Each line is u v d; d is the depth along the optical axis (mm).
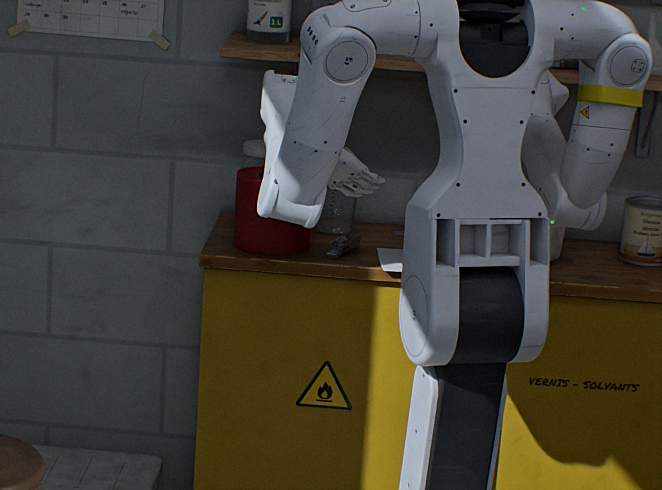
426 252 2716
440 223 2761
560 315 3326
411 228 2779
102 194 3667
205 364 3391
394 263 3344
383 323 3350
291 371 3385
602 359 3343
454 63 2678
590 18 2740
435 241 2695
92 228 3686
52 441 3812
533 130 3006
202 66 3587
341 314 3350
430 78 2750
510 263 2754
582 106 2814
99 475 3594
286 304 3352
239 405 3408
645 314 3316
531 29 2719
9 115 3636
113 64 3597
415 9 2656
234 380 3396
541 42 2715
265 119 2995
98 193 3667
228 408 3411
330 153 2702
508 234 2798
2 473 2964
